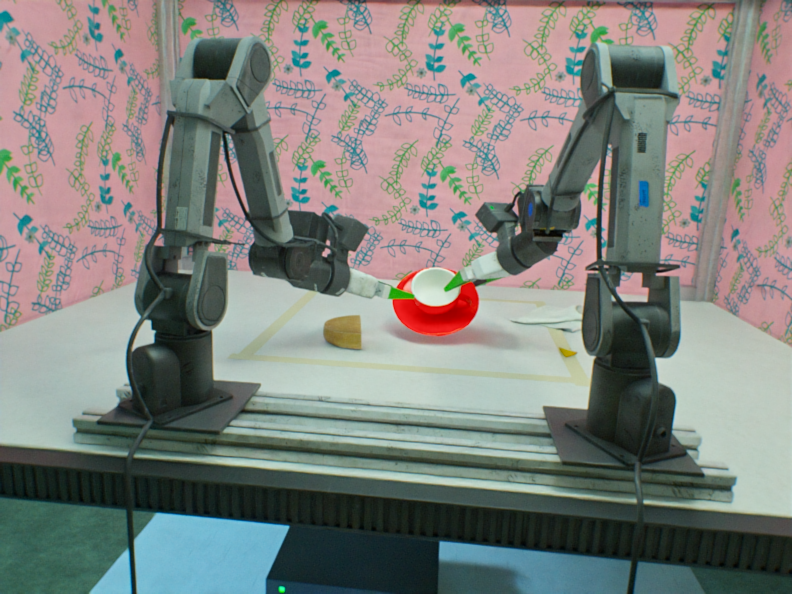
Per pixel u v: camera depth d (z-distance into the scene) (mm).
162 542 1518
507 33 1453
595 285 613
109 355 941
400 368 937
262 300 1331
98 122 1278
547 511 573
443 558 1501
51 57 1121
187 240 646
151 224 1528
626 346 603
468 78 1484
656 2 1406
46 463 622
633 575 537
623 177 605
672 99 607
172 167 652
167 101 1543
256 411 730
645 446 559
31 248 1098
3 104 1011
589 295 629
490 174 1528
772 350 1117
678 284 605
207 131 646
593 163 784
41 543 1853
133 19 1389
